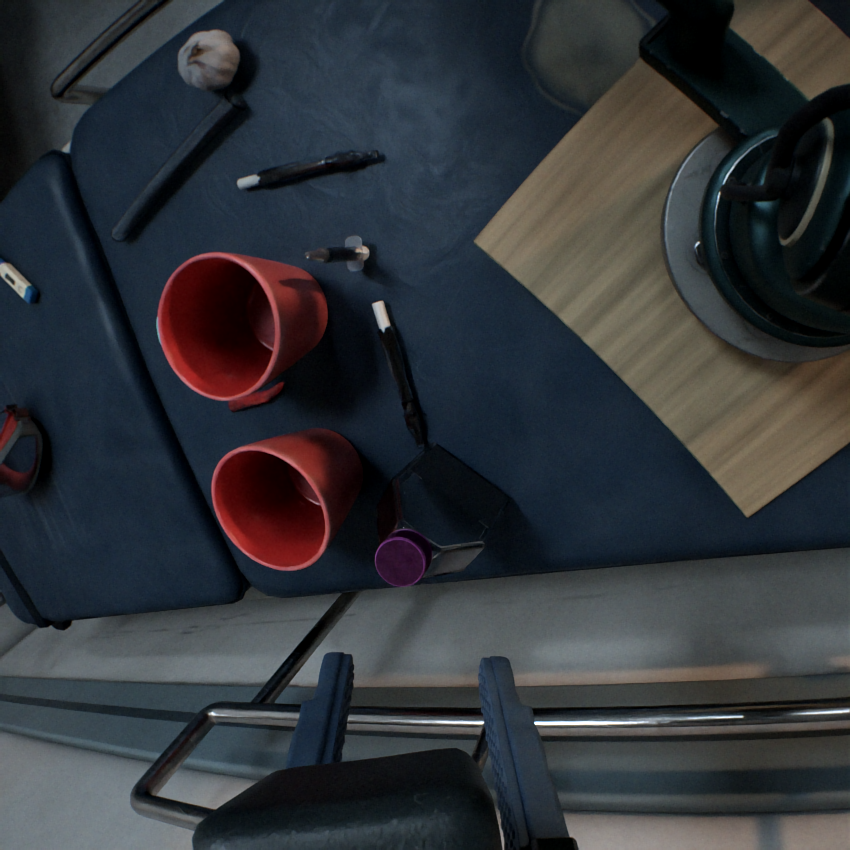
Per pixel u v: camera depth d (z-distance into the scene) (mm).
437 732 440
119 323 482
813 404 320
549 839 137
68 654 1155
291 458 386
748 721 338
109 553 671
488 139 301
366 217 356
